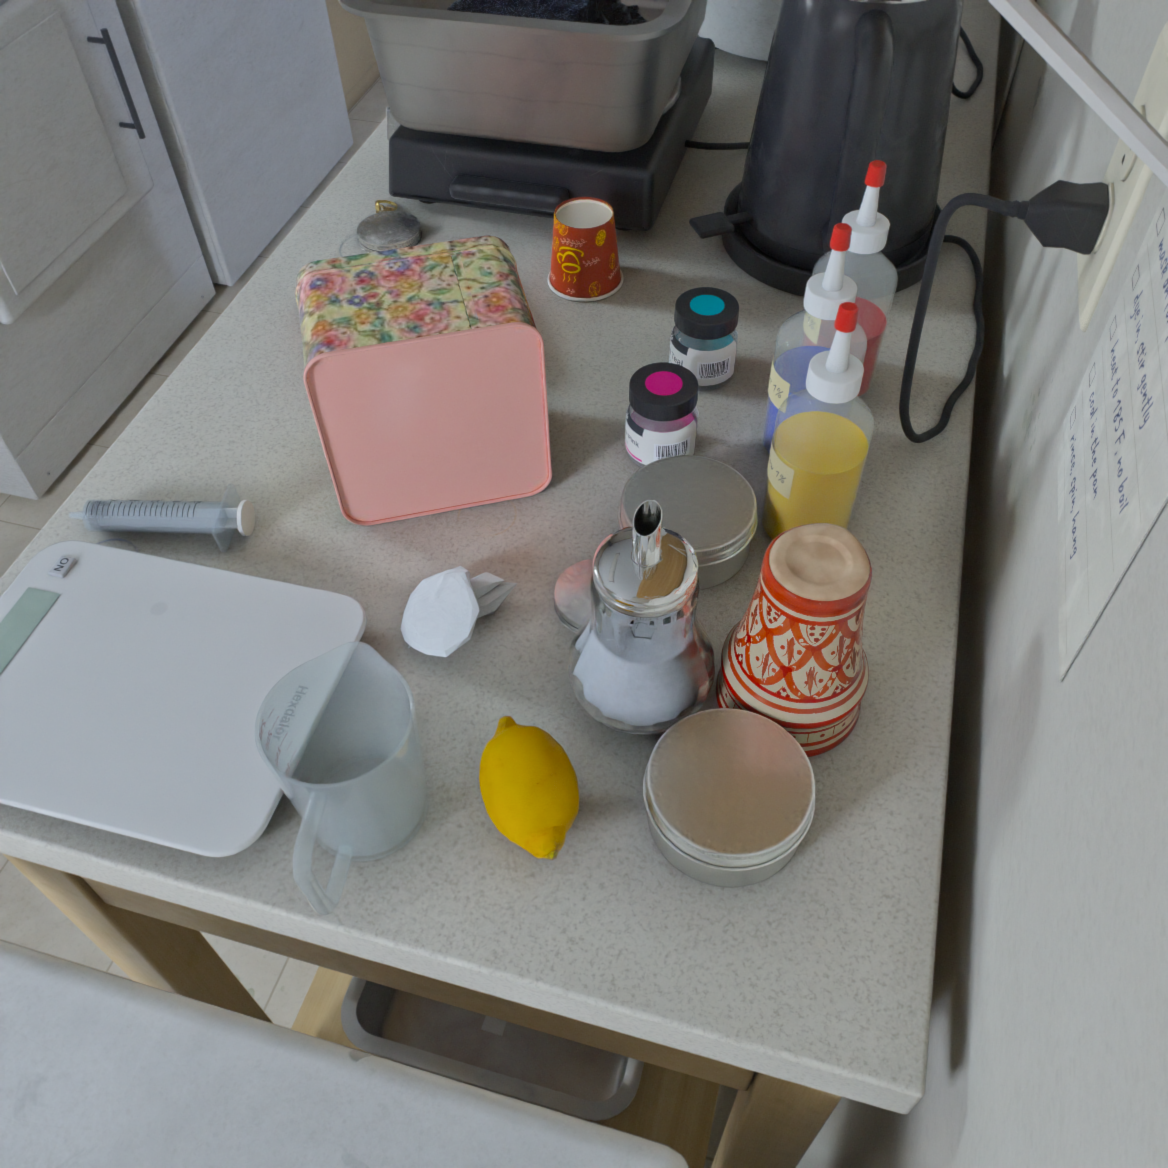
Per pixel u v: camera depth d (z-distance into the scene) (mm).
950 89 748
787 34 728
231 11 2164
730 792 503
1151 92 480
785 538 501
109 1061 513
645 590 483
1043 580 511
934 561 644
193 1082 506
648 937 496
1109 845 346
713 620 618
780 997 477
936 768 551
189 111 2098
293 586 615
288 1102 499
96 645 590
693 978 483
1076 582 446
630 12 932
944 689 583
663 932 498
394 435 623
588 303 823
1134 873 320
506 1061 1157
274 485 698
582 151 845
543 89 782
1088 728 394
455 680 594
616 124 790
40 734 553
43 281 1796
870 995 477
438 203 923
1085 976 343
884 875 514
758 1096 585
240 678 573
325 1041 523
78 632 596
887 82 653
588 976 485
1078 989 347
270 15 2300
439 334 576
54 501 1966
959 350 776
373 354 577
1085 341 526
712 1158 1236
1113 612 392
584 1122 496
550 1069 1151
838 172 699
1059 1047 354
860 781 547
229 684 571
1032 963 403
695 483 639
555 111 794
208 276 2310
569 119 796
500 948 494
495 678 594
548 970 487
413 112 826
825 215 779
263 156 2382
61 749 546
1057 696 444
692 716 531
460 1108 496
